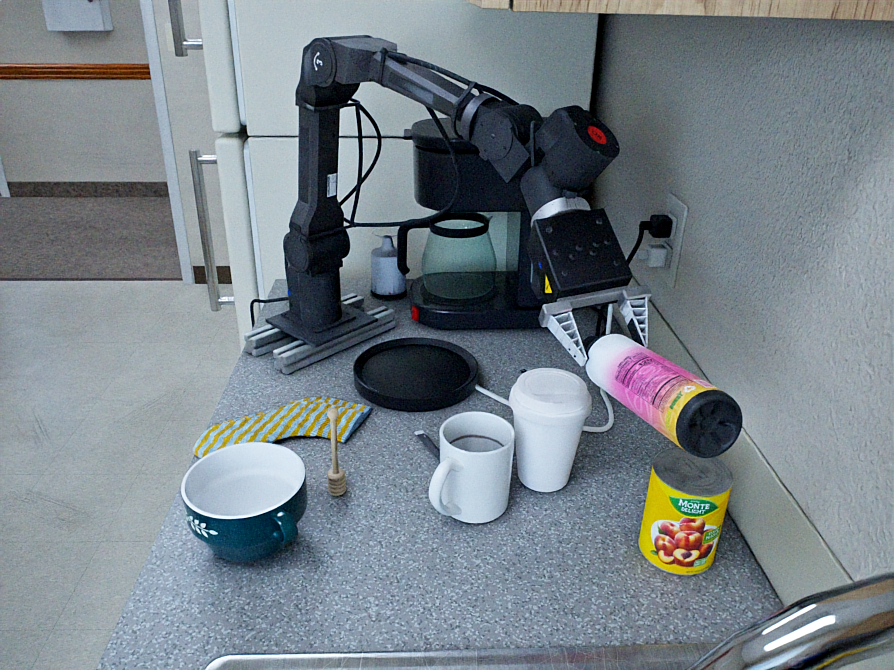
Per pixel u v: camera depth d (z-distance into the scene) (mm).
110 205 4867
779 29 680
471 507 749
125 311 3341
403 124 1307
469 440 798
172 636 624
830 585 588
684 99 926
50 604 1780
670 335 965
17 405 2600
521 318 1169
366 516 770
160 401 2642
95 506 2114
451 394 960
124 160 4952
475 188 1070
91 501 2134
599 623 645
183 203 3464
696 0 441
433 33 1239
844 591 228
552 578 694
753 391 738
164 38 3129
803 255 641
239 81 1273
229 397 982
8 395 2660
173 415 2560
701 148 871
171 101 3250
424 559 714
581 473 843
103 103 4777
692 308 903
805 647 222
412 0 1214
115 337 3101
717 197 826
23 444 2385
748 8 444
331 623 641
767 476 696
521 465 808
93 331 3149
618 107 1230
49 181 4988
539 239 700
